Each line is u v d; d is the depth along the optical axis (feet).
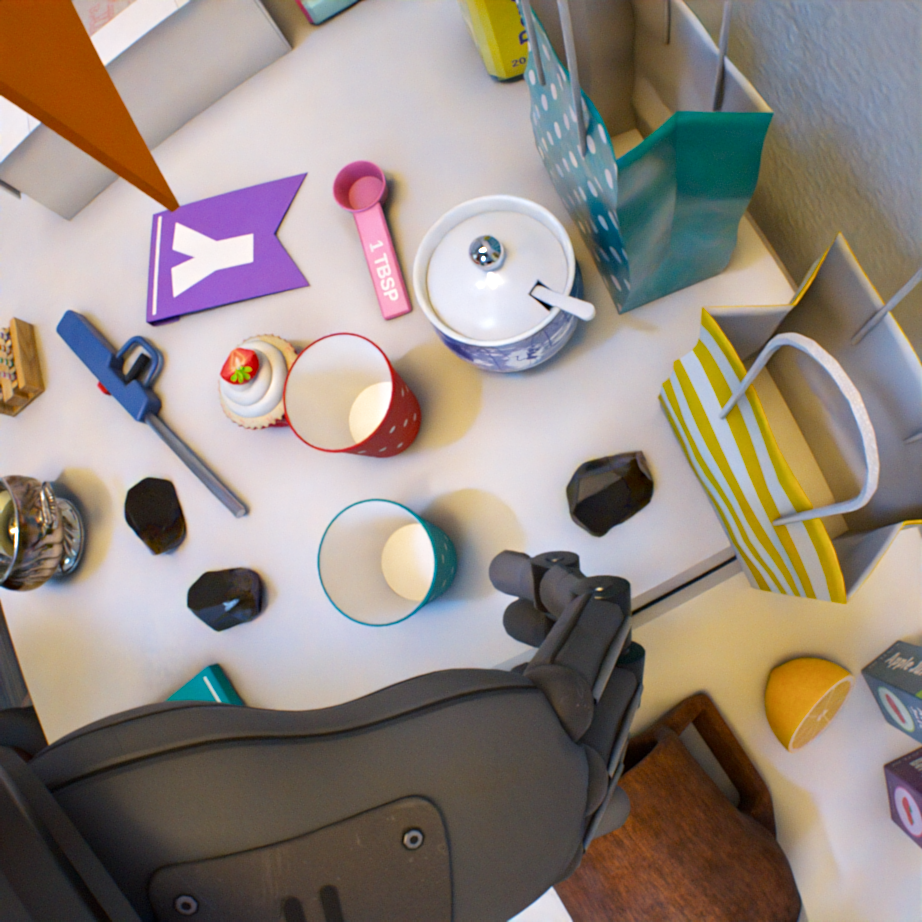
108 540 1.759
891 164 0.957
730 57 1.277
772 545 1.060
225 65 1.781
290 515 1.650
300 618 1.611
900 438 0.978
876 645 1.331
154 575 1.712
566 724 0.337
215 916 0.214
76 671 1.735
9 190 1.671
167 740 0.243
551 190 1.625
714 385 1.031
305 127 1.804
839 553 1.039
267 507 1.666
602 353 1.548
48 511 1.568
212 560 1.680
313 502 1.642
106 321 1.861
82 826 0.207
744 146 0.974
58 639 1.762
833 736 1.324
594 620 0.425
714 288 1.514
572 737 0.341
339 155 1.764
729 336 0.974
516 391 1.577
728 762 1.323
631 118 1.554
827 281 0.952
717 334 0.884
